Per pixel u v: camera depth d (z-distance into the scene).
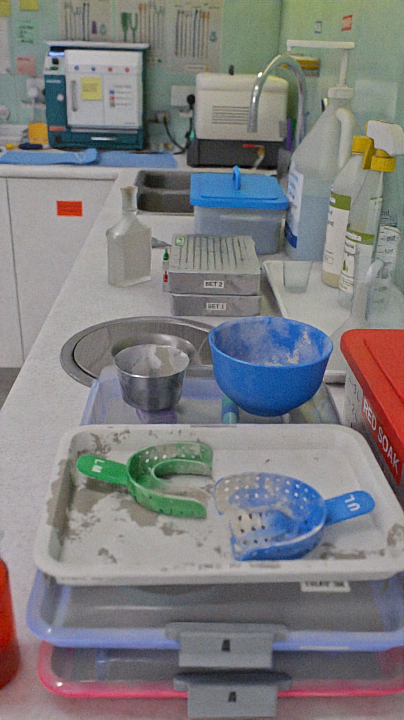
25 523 0.556
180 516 0.447
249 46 2.603
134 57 2.362
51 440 0.674
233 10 2.545
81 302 1.034
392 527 0.422
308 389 0.551
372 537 0.433
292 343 0.619
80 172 2.142
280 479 0.459
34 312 2.378
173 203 1.859
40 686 0.416
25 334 2.416
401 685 0.400
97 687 0.392
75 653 0.433
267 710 0.389
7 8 2.520
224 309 0.993
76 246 2.272
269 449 0.522
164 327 0.943
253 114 1.602
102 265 1.210
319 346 0.592
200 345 0.891
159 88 2.666
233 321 0.612
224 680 0.387
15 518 0.562
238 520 0.424
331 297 1.084
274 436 0.519
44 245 2.268
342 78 1.168
